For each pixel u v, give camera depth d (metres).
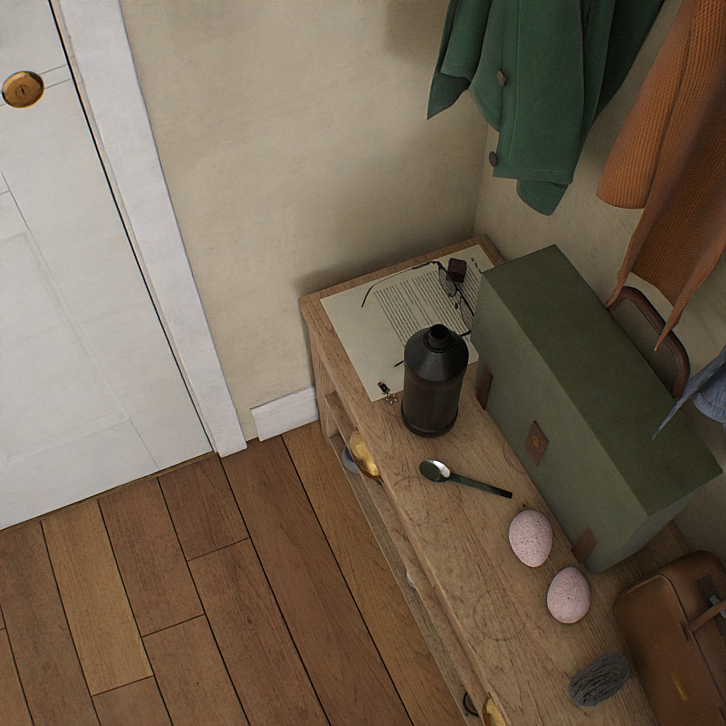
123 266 1.106
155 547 1.553
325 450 1.676
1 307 1.071
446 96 0.895
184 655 1.432
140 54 0.830
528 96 0.741
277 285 1.298
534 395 0.946
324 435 1.667
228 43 0.872
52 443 1.394
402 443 1.132
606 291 1.042
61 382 1.275
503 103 0.757
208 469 1.650
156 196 1.000
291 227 1.196
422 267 1.305
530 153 0.801
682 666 0.793
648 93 0.627
